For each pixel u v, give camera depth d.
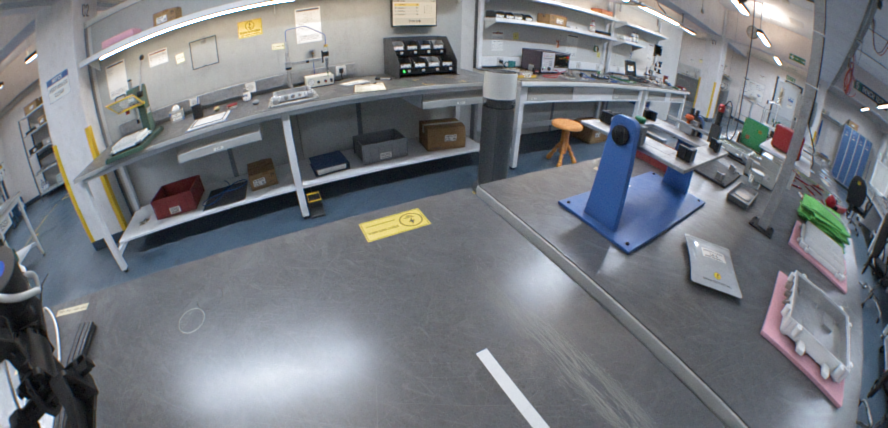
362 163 2.581
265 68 2.116
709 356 0.405
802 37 2.990
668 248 0.660
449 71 2.648
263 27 1.928
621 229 0.706
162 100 1.755
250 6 1.618
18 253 1.150
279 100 1.766
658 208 0.795
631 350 0.441
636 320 0.496
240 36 1.870
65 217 2.152
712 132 1.262
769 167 0.983
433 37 2.644
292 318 0.490
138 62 1.472
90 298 0.428
